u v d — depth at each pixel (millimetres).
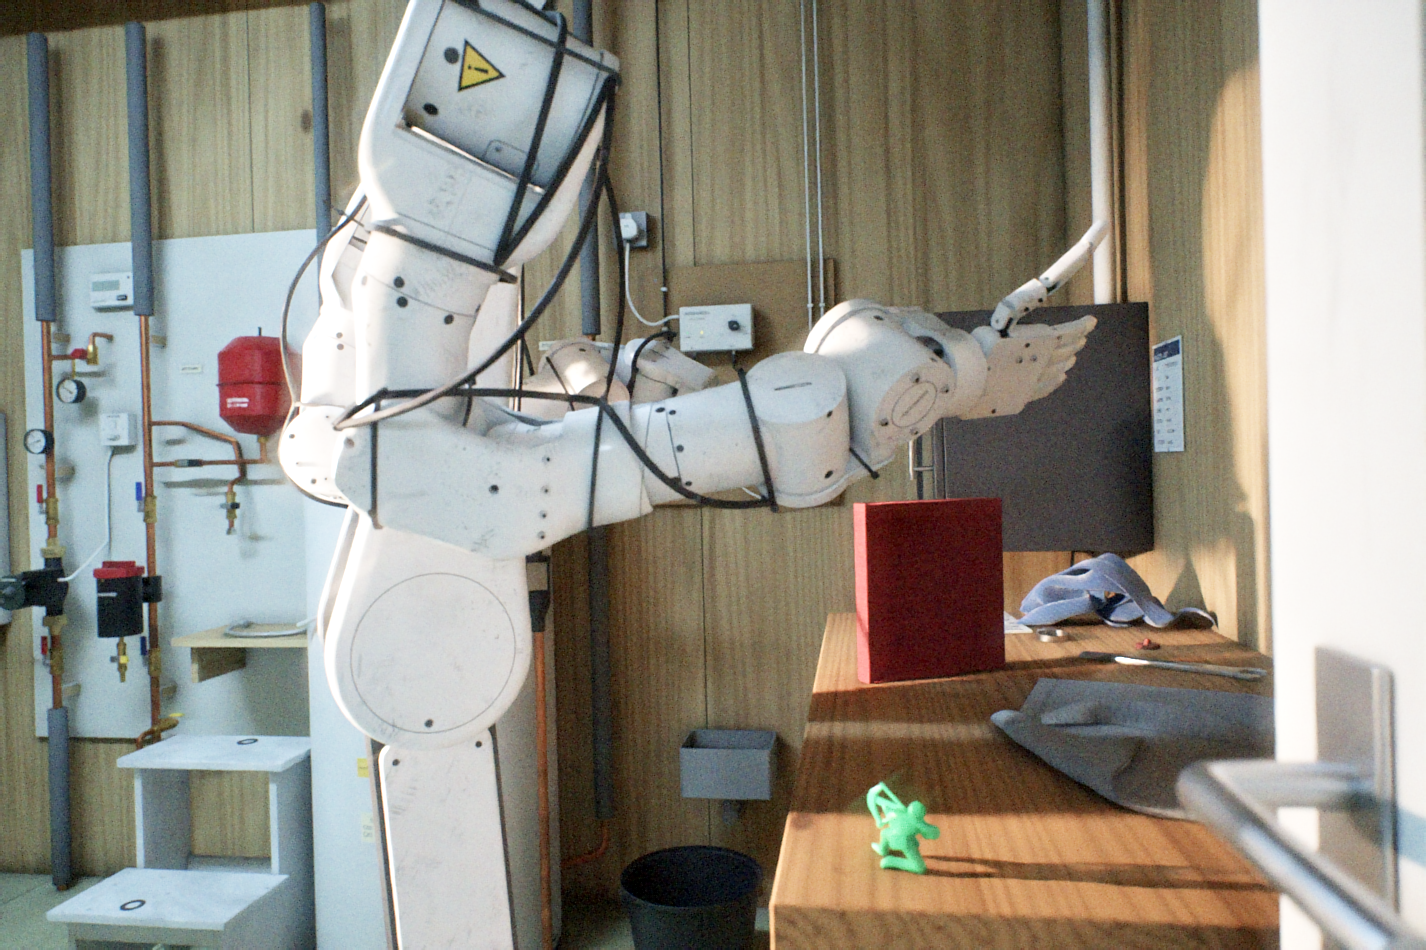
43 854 2649
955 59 2247
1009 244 2232
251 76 2528
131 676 2580
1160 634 1316
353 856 1898
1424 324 279
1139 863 580
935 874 572
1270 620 1155
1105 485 1614
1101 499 1615
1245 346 1208
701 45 2340
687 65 2346
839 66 2289
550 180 654
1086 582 1356
